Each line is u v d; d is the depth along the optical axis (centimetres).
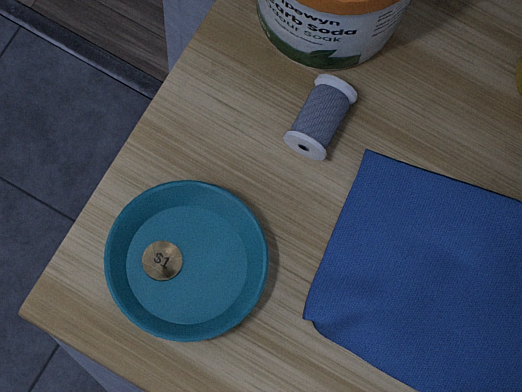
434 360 63.6
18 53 154.0
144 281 64.7
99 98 152.4
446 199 65.3
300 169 66.5
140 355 64.2
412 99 67.3
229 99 67.5
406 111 67.2
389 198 65.6
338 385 63.7
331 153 66.7
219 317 63.9
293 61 67.5
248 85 67.7
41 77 153.2
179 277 64.8
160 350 64.3
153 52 153.7
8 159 150.7
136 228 65.2
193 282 64.7
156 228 65.4
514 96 67.2
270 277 65.1
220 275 64.7
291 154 66.7
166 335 62.5
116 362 64.1
